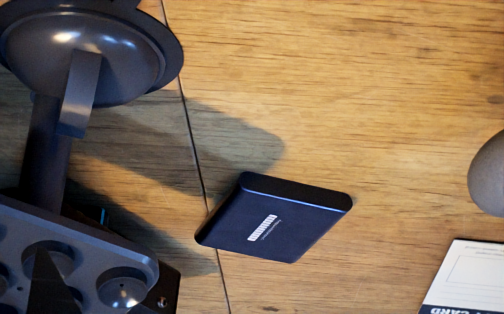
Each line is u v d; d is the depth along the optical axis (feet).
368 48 1.689
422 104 1.805
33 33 1.663
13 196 2.197
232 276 2.432
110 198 2.171
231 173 2.048
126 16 1.658
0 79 1.846
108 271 1.623
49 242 1.571
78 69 1.649
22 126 1.968
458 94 1.772
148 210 2.200
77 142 1.999
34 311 0.710
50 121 1.734
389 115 1.840
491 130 1.853
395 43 1.673
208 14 1.651
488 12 1.593
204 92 1.828
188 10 1.647
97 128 1.952
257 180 2.033
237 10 1.637
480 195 1.688
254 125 1.901
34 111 1.753
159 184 2.106
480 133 1.864
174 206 2.177
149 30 1.682
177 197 2.144
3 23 1.697
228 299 2.545
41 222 1.554
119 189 2.136
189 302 2.573
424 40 1.661
